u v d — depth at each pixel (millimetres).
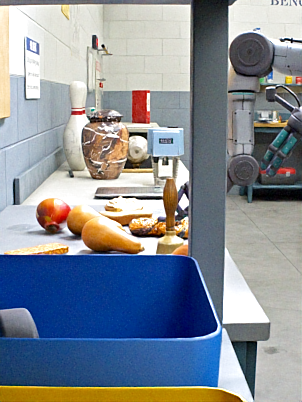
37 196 2045
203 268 658
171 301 559
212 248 655
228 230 5644
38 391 296
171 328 562
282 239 5286
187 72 7432
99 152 2403
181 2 639
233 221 6052
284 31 7381
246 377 892
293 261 4573
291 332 3174
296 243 5139
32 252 1168
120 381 363
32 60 2163
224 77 627
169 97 7473
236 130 1217
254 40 1179
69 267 553
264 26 7366
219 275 659
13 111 1868
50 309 557
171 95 7470
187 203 1922
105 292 557
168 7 7305
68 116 3476
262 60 1180
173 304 559
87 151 2426
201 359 364
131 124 5422
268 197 7503
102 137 2389
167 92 7463
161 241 1085
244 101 1213
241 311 893
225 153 640
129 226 1390
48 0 621
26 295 555
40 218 1390
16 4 643
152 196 1993
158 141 2214
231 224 5909
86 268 554
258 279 4123
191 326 532
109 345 359
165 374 363
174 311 559
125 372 362
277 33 7383
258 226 5819
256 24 7360
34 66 2210
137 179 2469
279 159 880
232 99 1212
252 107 1220
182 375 364
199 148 638
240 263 4524
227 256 1204
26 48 2035
